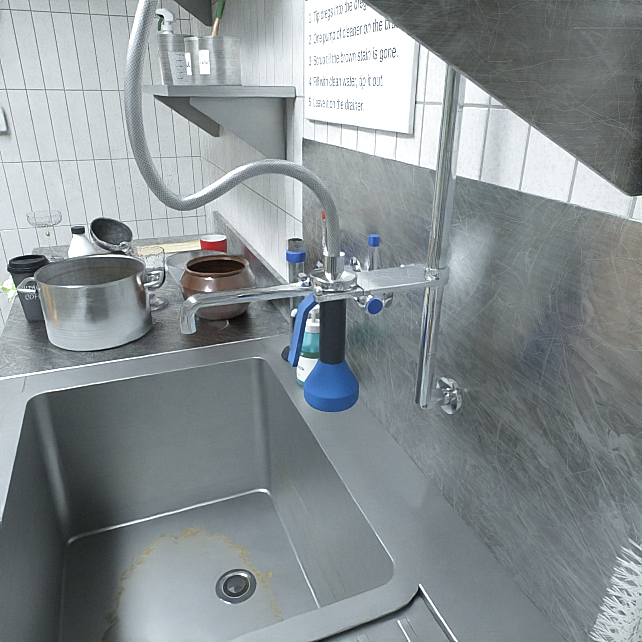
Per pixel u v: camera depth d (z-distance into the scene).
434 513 0.753
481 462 0.680
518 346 0.584
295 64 1.117
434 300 0.641
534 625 0.597
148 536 1.191
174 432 1.181
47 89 2.070
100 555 1.141
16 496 0.827
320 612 0.608
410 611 0.621
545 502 0.579
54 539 1.069
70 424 1.083
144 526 1.218
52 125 2.121
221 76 1.121
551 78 0.348
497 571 0.664
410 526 0.730
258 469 1.309
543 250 0.530
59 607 1.019
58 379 1.084
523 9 0.322
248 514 1.256
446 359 0.723
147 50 2.144
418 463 0.841
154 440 1.170
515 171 0.559
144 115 2.230
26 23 1.967
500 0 0.314
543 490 0.579
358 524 0.775
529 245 0.547
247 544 1.173
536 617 0.606
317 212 1.101
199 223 2.489
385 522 0.735
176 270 1.553
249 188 1.635
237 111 1.180
